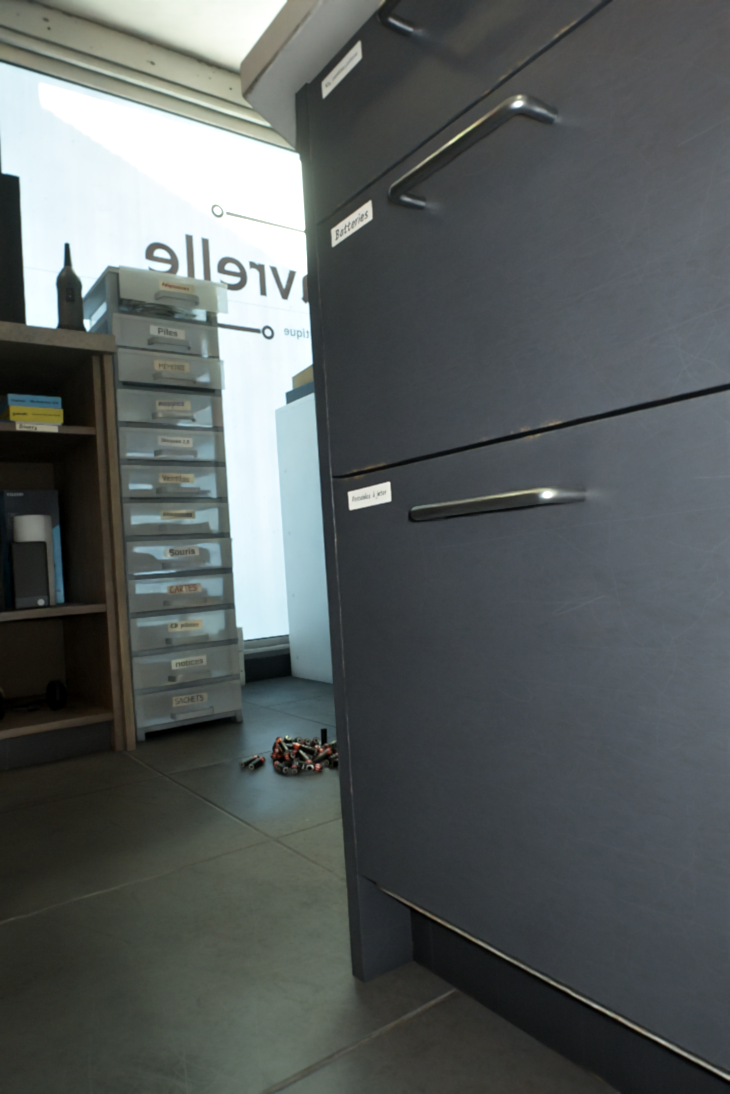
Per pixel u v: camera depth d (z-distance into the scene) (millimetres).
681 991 402
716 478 373
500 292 489
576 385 442
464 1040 580
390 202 581
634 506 414
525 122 464
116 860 1000
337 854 975
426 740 576
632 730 421
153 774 1422
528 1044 570
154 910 843
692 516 385
